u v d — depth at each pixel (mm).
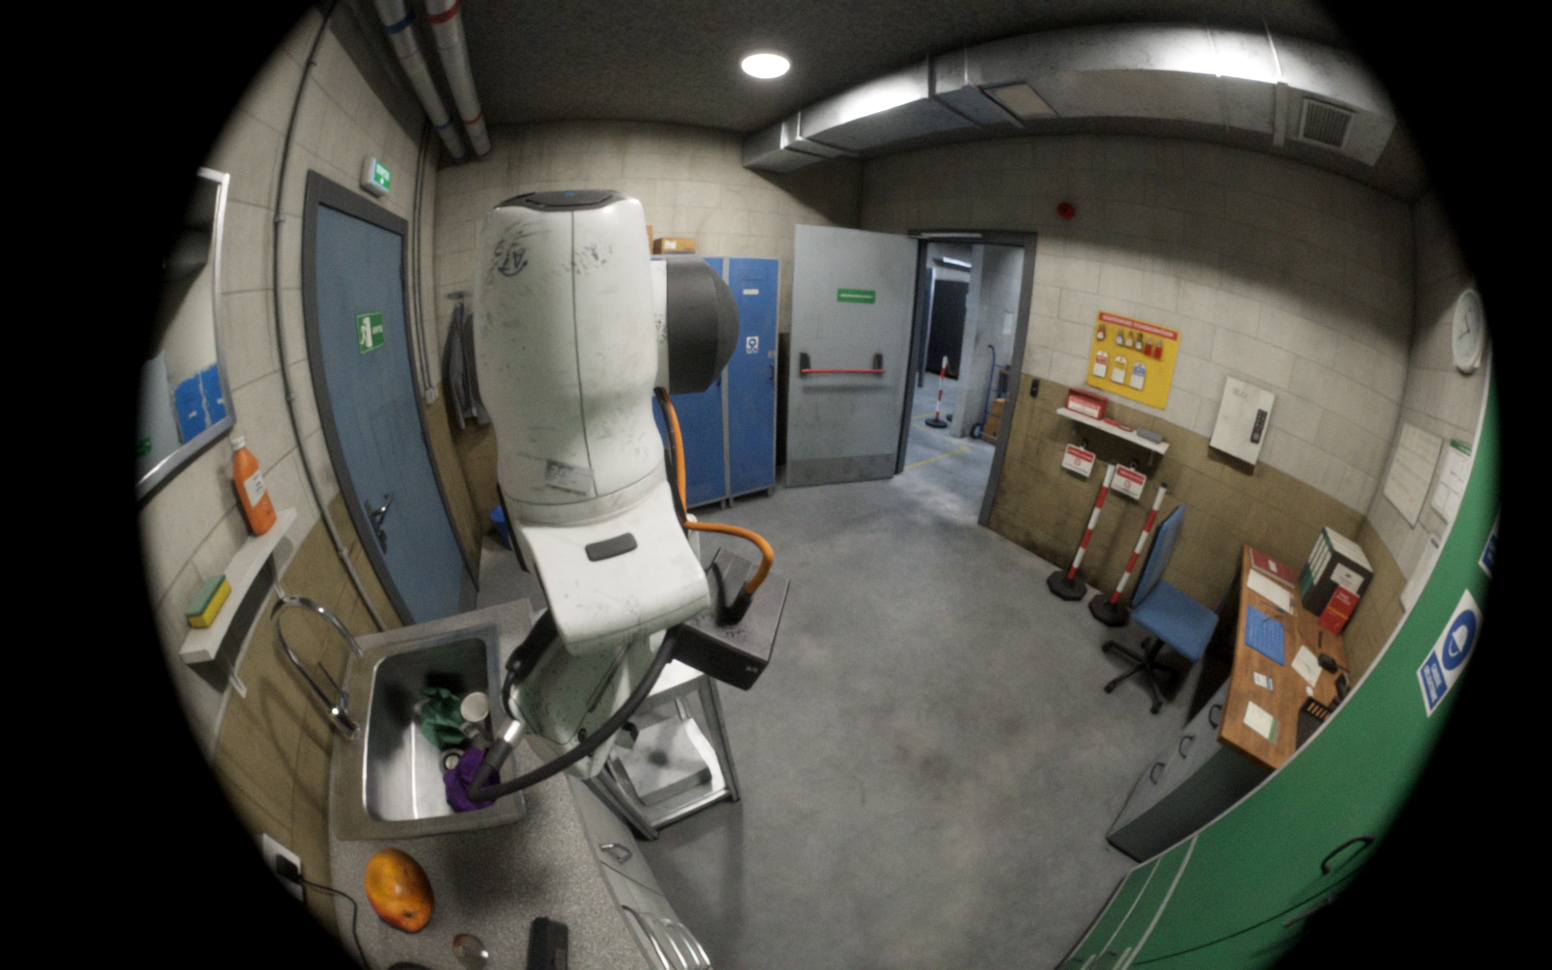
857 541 2806
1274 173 800
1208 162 1103
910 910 762
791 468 3394
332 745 277
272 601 262
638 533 162
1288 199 796
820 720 1537
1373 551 595
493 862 285
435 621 706
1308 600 854
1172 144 1227
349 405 744
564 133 1778
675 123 2155
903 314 3120
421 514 1309
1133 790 1014
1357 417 764
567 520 153
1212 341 1450
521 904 240
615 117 1877
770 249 3022
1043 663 1782
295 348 421
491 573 2080
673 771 1045
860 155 2960
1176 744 923
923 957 587
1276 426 1213
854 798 1198
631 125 2009
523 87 1164
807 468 3434
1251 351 1267
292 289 366
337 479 637
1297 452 1117
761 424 2992
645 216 2373
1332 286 747
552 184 1902
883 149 2744
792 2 910
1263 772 424
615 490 162
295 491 422
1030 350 2434
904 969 552
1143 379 1832
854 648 1933
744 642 185
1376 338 576
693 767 1072
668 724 1214
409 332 1301
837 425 3354
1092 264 1924
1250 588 1079
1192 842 474
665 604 144
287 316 365
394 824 237
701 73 1482
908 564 2586
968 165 2366
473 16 483
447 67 564
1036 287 2277
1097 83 806
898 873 902
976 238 2513
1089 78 796
